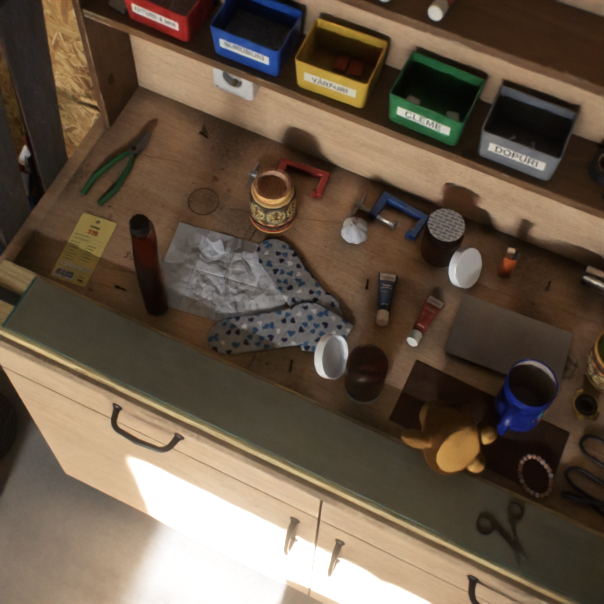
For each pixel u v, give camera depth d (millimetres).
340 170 1727
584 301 1605
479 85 1380
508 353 1543
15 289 1566
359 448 1442
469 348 1546
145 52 1717
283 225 1642
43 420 1939
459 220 1567
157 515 2188
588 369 1502
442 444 1363
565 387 1525
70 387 1653
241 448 1456
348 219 1616
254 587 2239
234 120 1762
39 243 1632
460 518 1394
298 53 1386
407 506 1400
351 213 1666
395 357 1543
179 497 1948
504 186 1567
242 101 1703
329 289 1603
